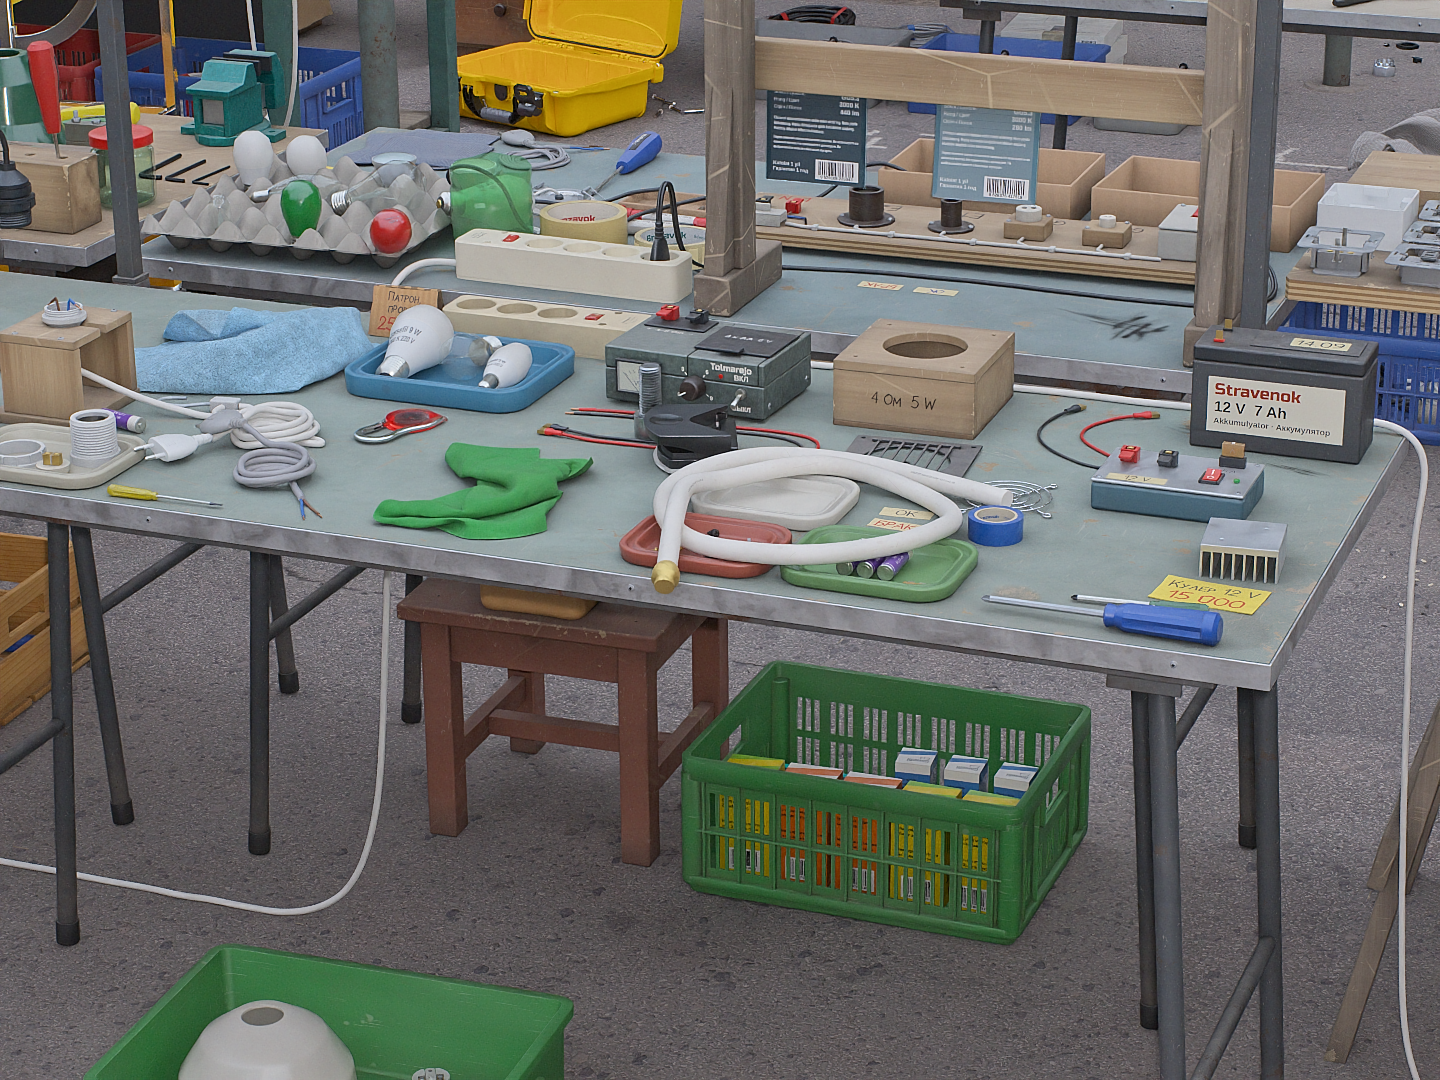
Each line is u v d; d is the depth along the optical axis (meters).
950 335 2.970
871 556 2.566
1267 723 2.929
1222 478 2.702
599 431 2.916
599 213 3.464
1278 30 2.832
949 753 3.839
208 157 3.886
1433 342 5.029
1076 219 3.539
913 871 3.581
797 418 2.945
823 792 3.580
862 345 2.943
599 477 2.803
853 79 3.178
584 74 7.241
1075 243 3.393
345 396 3.014
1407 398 5.269
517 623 3.676
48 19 6.413
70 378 2.909
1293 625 2.484
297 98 5.353
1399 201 3.141
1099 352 3.119
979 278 3.354
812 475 2.767
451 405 2.976
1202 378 2.841
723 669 3.930
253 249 3.435
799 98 3.248
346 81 5.566
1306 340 2.836
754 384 2.919
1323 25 4.659
